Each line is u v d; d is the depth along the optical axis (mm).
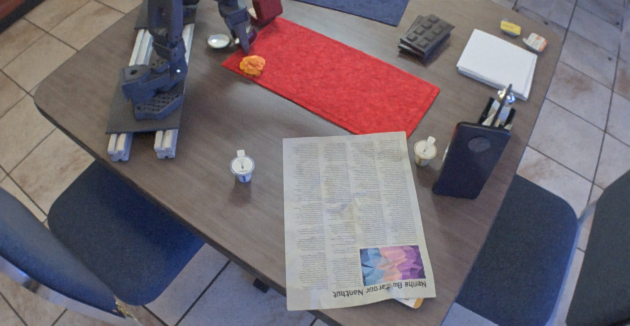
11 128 1791
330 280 645
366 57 905
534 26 1000
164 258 966
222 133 797
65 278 656
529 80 871
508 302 904
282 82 862
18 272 567
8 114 1840
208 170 753
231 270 1446
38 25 2224
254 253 669
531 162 1696
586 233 1511
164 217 1019
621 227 783
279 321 1352
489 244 981
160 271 952
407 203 718
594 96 1925
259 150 776
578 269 1429
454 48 936
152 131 800
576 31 2219
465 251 670
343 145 782
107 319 779
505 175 750
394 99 840
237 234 687
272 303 1385
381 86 859
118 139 758
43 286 601
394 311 619
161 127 758
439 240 681
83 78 884
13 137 1761
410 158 769
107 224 1005
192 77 878
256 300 1390
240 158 726
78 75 890
